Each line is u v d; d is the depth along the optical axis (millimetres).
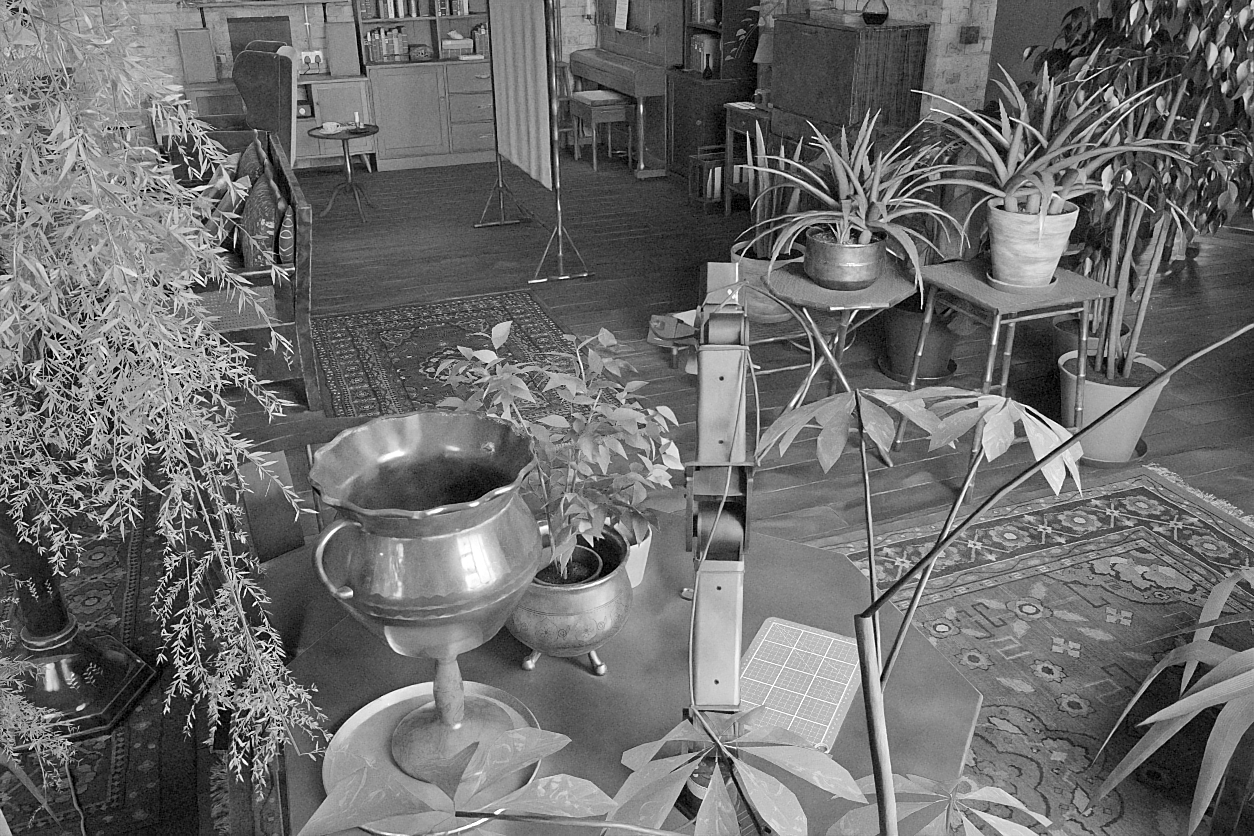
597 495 1511
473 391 4372
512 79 5948
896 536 3308
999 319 3280
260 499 2379
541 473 1522
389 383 4460
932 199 4632
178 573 3173
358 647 1680
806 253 3582
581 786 475
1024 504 3474
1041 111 3189
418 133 8296
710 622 1300
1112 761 2420
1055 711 2573
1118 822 2258
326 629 2148
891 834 483
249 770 2431
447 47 8248
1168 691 2633
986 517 3404
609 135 8603
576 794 471
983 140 3185
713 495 1261
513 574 1266
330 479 1286
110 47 7657
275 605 2220
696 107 7171
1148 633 2846
